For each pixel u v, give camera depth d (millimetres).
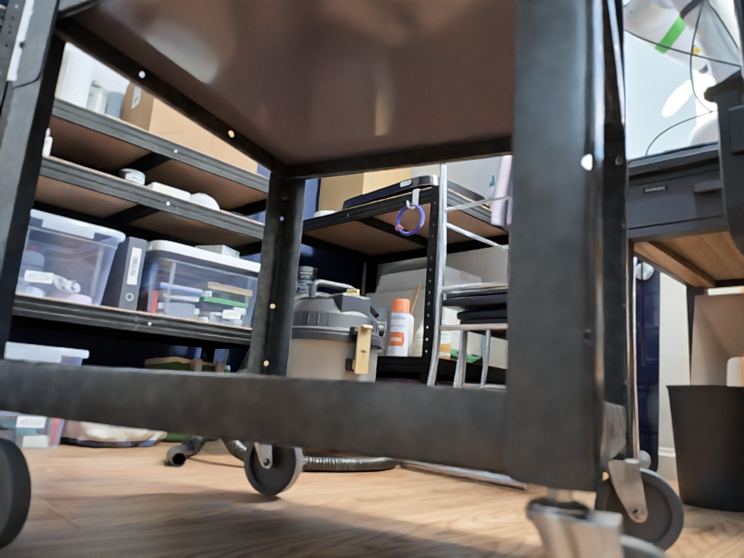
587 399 350
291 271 1160
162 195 1677
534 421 360
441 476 1471
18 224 702
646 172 1233
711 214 1146
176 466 1311
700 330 1616
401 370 1853
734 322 1564
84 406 536
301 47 798
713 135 1436
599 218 400
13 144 670
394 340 1925
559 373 360
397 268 2810
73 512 805
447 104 920
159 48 826
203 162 1783
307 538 764
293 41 786
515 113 409
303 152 1144
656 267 1484
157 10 740
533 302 375
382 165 1118
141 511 850
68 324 1877
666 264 1455
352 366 1566
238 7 724
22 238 706
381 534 815
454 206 1940
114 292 1647
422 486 1281
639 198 1254
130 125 1627
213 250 1876
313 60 827
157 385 503
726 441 1234
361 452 410
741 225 704
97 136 1708
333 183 2715
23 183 708
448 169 2702
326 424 425
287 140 1095
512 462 361
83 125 1535
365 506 1007
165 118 1798
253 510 913
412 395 401
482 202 1681
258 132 1071
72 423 1566
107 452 1484
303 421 434
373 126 1012
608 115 922
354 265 2941
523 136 403
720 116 728
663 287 1931
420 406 397
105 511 830
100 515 803
